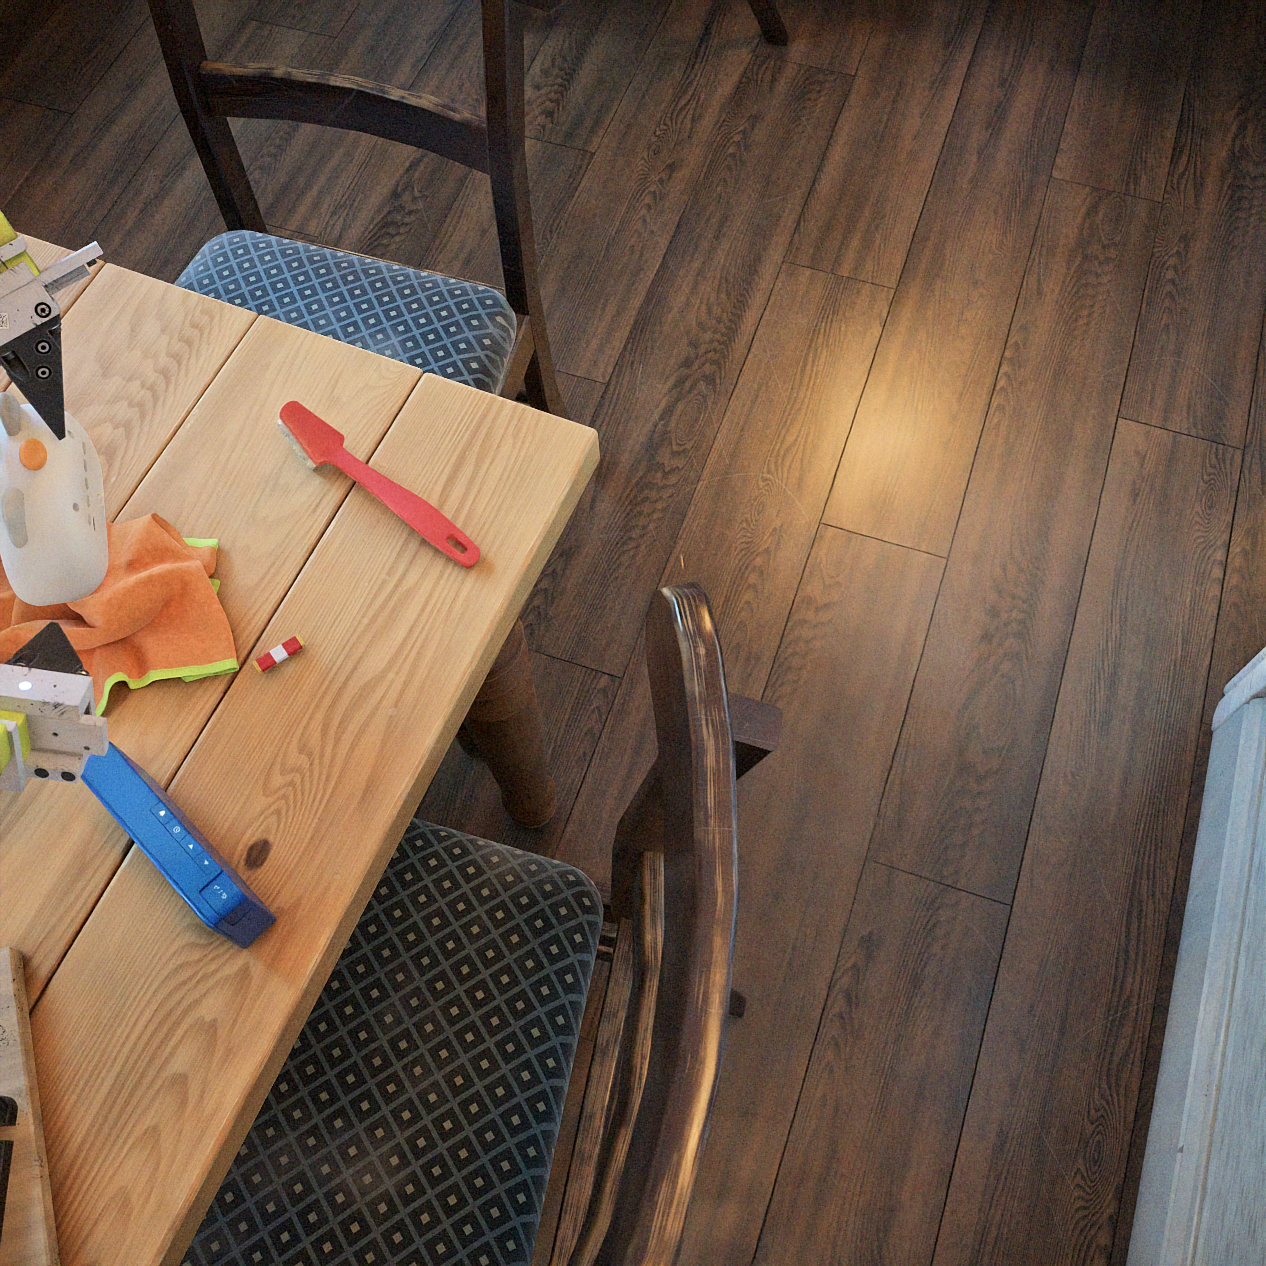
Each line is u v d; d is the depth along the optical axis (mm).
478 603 818
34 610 804
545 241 1959
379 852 754
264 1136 923
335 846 747
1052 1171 1345
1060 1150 1354
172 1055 695
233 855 746
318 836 750
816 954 1457
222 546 843
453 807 1549
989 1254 1311
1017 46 2132
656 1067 614
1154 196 1969
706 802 605
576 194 2002
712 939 576
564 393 1826
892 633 1639
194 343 922
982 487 1735
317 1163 914
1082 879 1487
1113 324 1857
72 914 733
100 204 2024
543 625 1658
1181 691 1591
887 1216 1330
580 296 1907
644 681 1618
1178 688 1593
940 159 2016
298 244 1328
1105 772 1546
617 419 1803
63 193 2038
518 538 839
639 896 843
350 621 814
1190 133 2030
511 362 1317
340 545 840
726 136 2052
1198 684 1595
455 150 1200
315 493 859
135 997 710
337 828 752
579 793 1553
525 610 1669
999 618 1644
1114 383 1809
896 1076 1394
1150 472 1739
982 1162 1351
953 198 1977
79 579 712
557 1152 1368
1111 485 1731
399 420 885
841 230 1953
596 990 1445
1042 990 1431
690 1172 532
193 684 797
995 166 2006
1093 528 1702
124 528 839
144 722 786
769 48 2144
